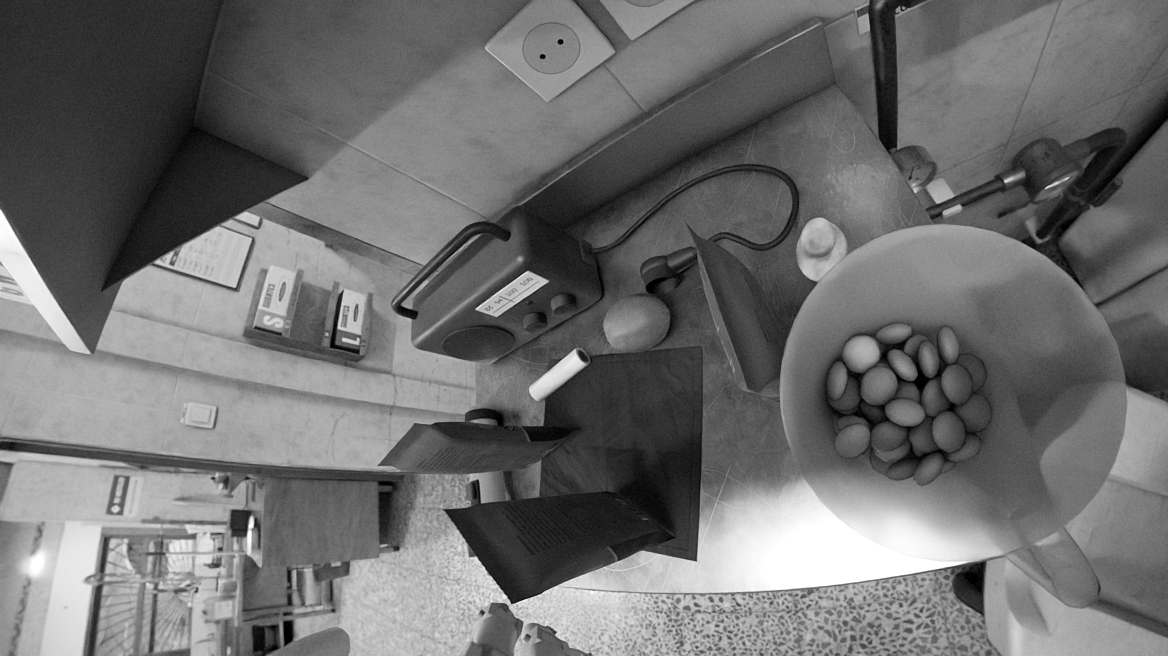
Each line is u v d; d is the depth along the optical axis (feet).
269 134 1.006
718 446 1.032
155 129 0.608
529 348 1.623
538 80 1.040
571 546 0.695
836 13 0.891
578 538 0.733
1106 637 0.922
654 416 1.181
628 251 1.436
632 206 1.487
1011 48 0.916
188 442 2.539
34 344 1.691
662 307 1.140
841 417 0.698
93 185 0.432
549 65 0.998
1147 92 0.988
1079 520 1.280
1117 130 1.044
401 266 1.849
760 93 1.116
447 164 1.318
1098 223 1.664
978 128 1.302
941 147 1.426
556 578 0.621
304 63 0.838
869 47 0.990
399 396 4.608
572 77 1.047
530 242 1.173
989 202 1.874
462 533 0.643
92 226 0.476
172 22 0.453
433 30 0.860
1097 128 1.235
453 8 0.817
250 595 7.578
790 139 1.137
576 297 1.366
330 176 1.240
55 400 1.735
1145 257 1.348
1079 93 1.053
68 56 0.254
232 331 3.211
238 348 3.154
